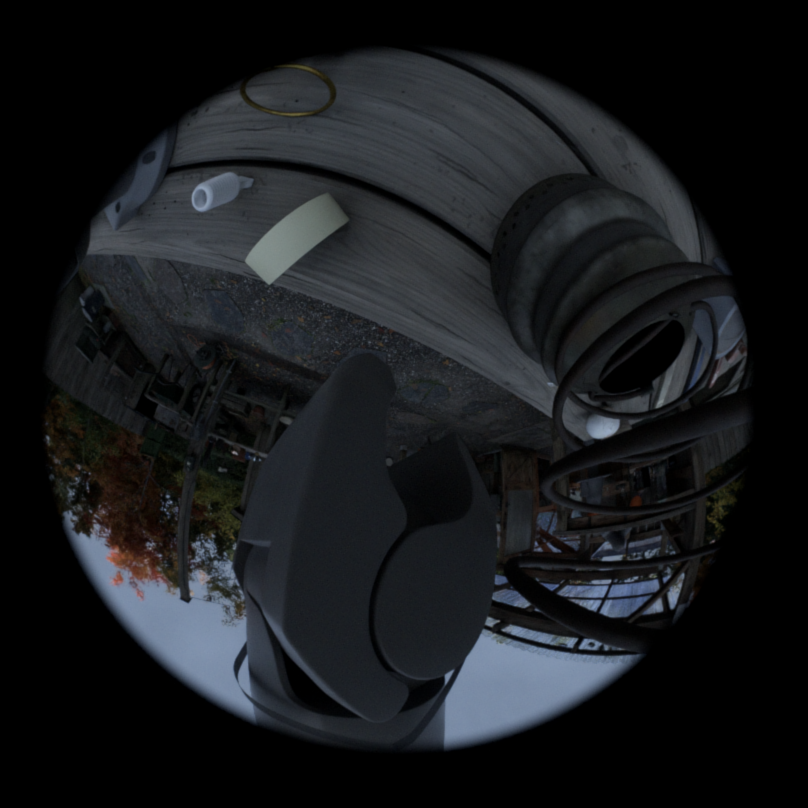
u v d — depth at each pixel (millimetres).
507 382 216
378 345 1396
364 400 55
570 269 51
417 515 60
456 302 136
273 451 76
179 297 882
